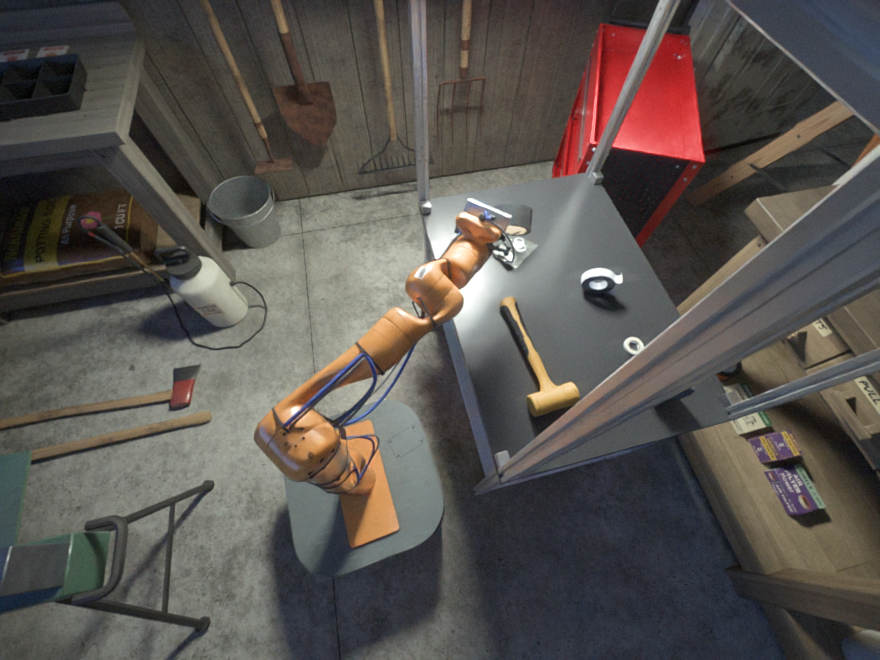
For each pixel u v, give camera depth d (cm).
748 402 84.5
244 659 124.0
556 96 194.8
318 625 128.4
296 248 199.4
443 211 117.9
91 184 179.6
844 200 13.0
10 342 172.4
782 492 128.7
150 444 153.7
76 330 175.7
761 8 14.2
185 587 132.4
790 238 14.9
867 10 11.5
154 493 145.6
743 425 138.3
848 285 13.5
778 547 124.0
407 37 155.9
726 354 19.1
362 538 113.3
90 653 123.9
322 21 144.7
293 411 55.3
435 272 62.8
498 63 173.5
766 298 17.1
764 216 93.9
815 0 13.2
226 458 151.8
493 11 154.8
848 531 126.5
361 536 113.5
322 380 57.6
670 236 208.2
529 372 94.5
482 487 120.8
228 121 168.6
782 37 13.8
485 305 103.0
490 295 104.4
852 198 12.8
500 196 121.2
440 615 130.3
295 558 137.0
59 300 171.0
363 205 213.9
